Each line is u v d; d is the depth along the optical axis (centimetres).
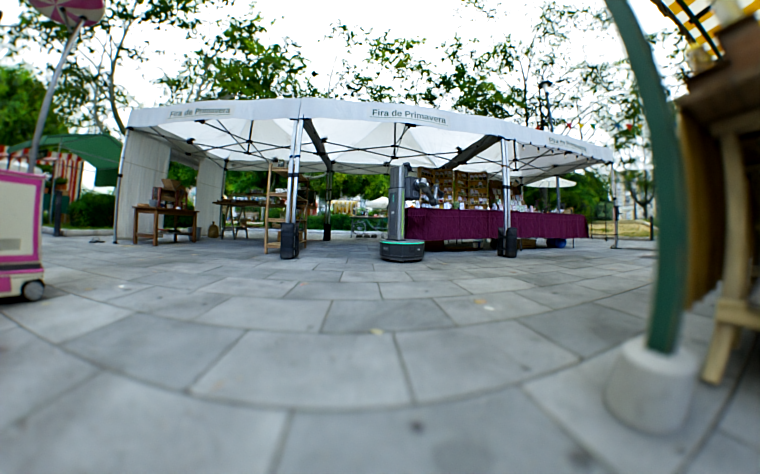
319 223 1038.6
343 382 51.5
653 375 25.4
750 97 19.0
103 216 300.0
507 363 58.7
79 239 188.1
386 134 487.9
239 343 63.1
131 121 216.6
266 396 41.9
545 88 631.9
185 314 74.8
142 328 54.6
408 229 329.6
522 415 37.3
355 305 112.0
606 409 32.1
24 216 33.8
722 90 22.8
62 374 19.9
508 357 62.0
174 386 35.8
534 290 133.9
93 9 47.4
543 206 412.7
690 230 34.5
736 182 27.9
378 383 52.0
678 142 29.7
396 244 250.2
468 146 429.5
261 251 290.1
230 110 246.0
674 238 29.4
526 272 191.6
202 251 243.4
